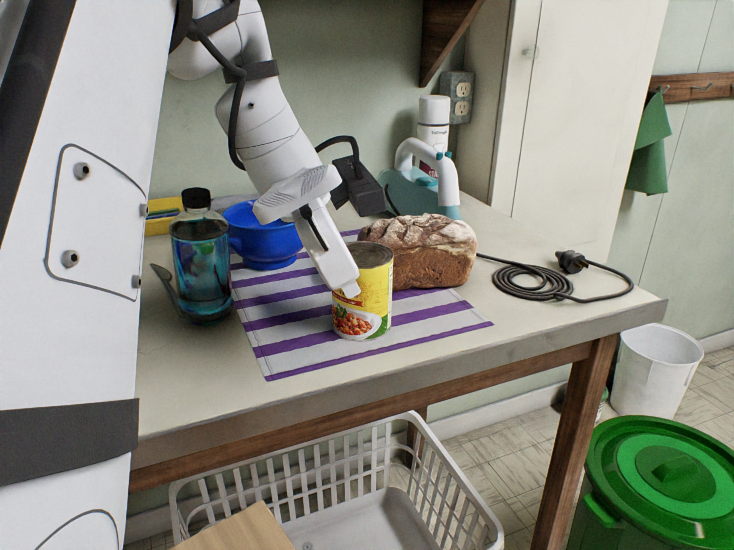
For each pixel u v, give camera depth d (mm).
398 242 713
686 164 1604
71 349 117
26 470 101
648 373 1654
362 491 1426
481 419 1712
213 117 1010
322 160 1134
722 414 1802
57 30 100
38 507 107
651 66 1181
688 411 1814
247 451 622
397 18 1070
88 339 122
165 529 1379
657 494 993
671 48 1388
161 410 541
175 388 572
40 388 109
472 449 1650
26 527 104
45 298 111
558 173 1202
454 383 716
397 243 712
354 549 1341
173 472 592
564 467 916
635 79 1179
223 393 566
